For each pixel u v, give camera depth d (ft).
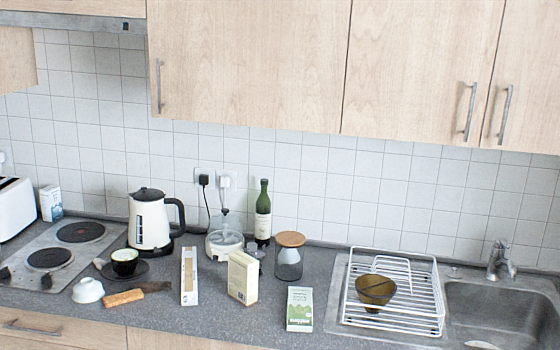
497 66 4.772
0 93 6.126
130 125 6.771
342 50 4.961
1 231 6.400
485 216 6.363
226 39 5.115
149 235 6.283
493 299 6.171
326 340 5.051
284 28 4.985
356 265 6.422
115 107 6.722
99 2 5.210
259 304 5.555
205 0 5.025
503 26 4.653
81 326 5.577
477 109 4.929
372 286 5.360
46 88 6.800
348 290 5.815
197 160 6.774
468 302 6.233
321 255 6.614
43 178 7.269
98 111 6.782
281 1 4.907
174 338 5.415
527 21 4.606
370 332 5.187
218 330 5.126
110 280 5.713
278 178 6.663
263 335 5.076
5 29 6.094
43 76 6.750
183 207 6.374
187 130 6.657
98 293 5.496
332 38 4.940
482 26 4.682
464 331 6.217
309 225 6.810
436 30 4.759
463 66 4.823
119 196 7.156
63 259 6.103
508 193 6.220
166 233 6.434
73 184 7.218
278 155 6.559
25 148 7.157
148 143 6.813
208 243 6.341
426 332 5.265
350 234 6.752
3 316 5.720
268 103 5.259
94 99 6.735
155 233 6.306
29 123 7.016
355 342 5.044
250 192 6.797
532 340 6.119
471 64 4.805
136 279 5.892
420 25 4.768
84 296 5.416
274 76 5.156
